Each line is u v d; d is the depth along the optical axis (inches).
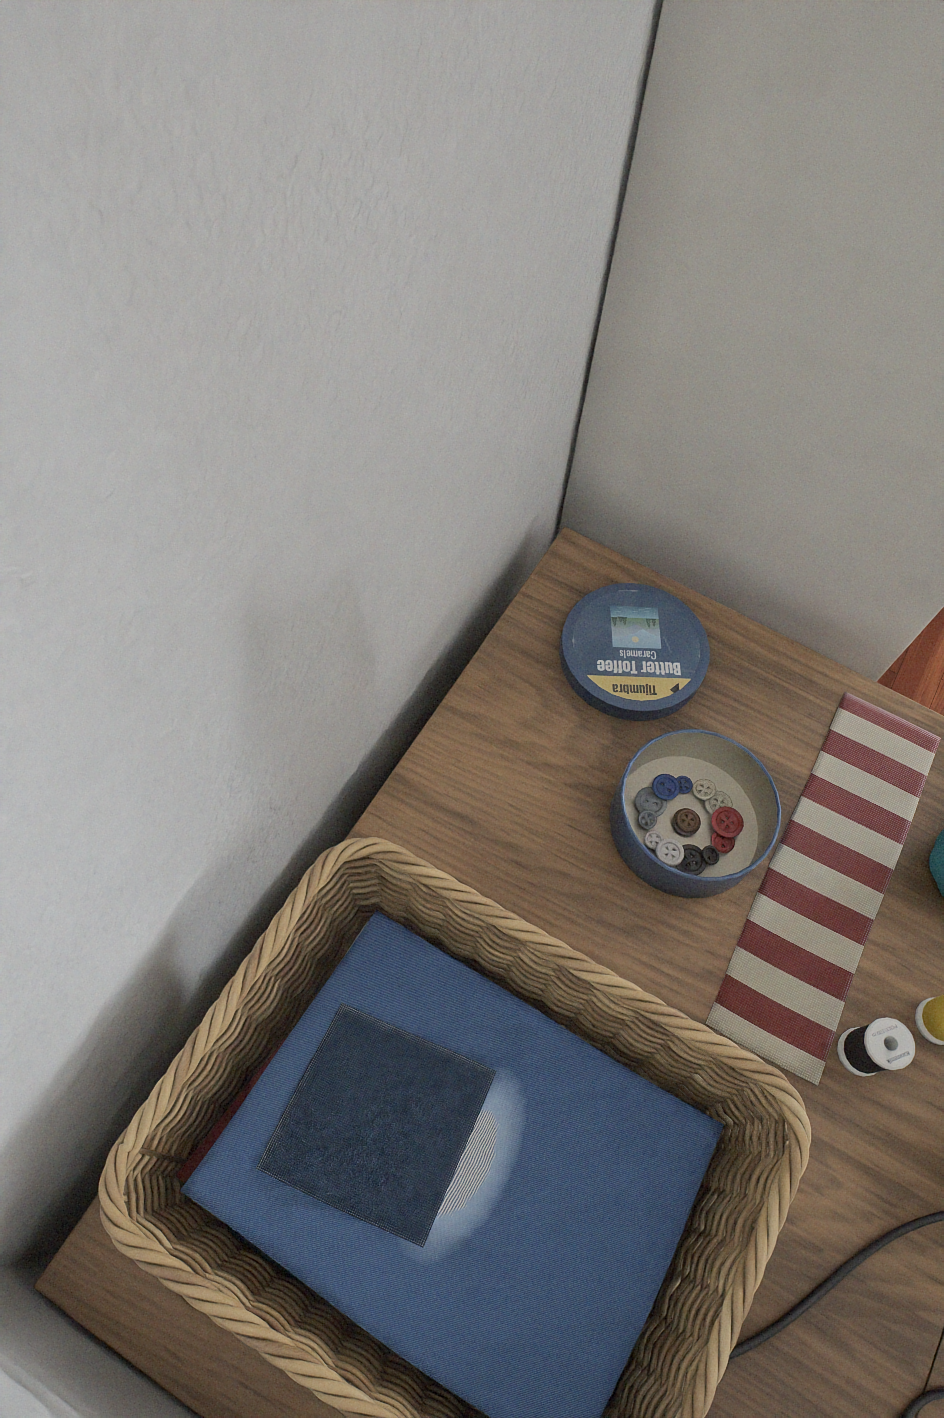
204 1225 18.59
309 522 15.56
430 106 12.55
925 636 62.60
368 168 12.01
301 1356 15.24
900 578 25.58
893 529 24.38
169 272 9.77
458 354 17.59
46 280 8.41
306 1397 18.38
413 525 19.96
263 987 18.80
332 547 16.86
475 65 13.02
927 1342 19.30
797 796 24.93
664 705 25.25
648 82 18.67
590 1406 15.96
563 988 19.52
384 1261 16.86
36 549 10.06
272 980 19.21
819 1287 19.59
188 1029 23.24
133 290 9.44
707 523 27.93
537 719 25.60
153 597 12.54
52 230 8.20
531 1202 17.62
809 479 24.57
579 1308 16.75
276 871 23.34
